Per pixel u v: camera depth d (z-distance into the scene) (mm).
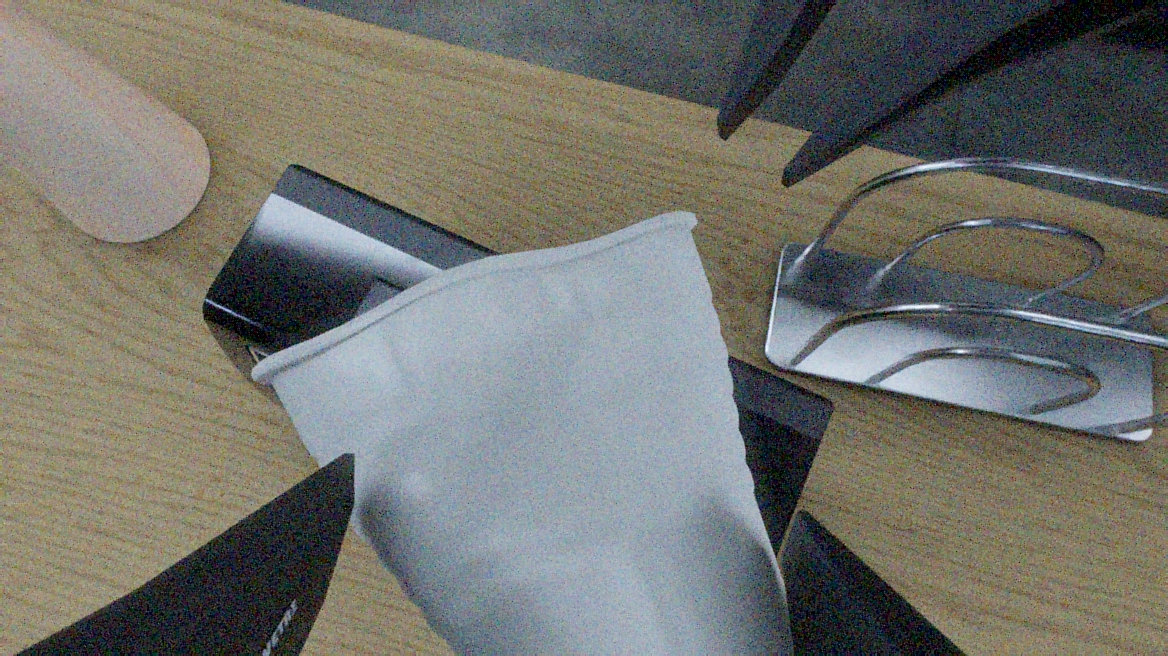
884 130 129
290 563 90
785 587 116
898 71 112
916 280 294
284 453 284
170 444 285
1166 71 1523
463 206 311
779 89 1527
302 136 322
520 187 313
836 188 311
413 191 314
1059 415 278
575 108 324
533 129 321
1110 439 280
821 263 297
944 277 295
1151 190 208
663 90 1531
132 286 304
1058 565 267
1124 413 278
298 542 91
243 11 341
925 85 113
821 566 103
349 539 274
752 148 317
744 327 294
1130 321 288
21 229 312
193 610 74
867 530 272
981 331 288
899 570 268
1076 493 274
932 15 109
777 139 318
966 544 270
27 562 274
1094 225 304
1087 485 275
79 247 309
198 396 290
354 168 317
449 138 321
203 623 73
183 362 294
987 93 1516
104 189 278
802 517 113
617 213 309
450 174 316
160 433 287
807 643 105
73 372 294
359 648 264
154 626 72
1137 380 282
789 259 298
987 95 1515
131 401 290
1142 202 1442
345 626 266
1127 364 283
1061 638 261
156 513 278
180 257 307
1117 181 208
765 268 301
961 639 261
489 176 315
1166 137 1481
